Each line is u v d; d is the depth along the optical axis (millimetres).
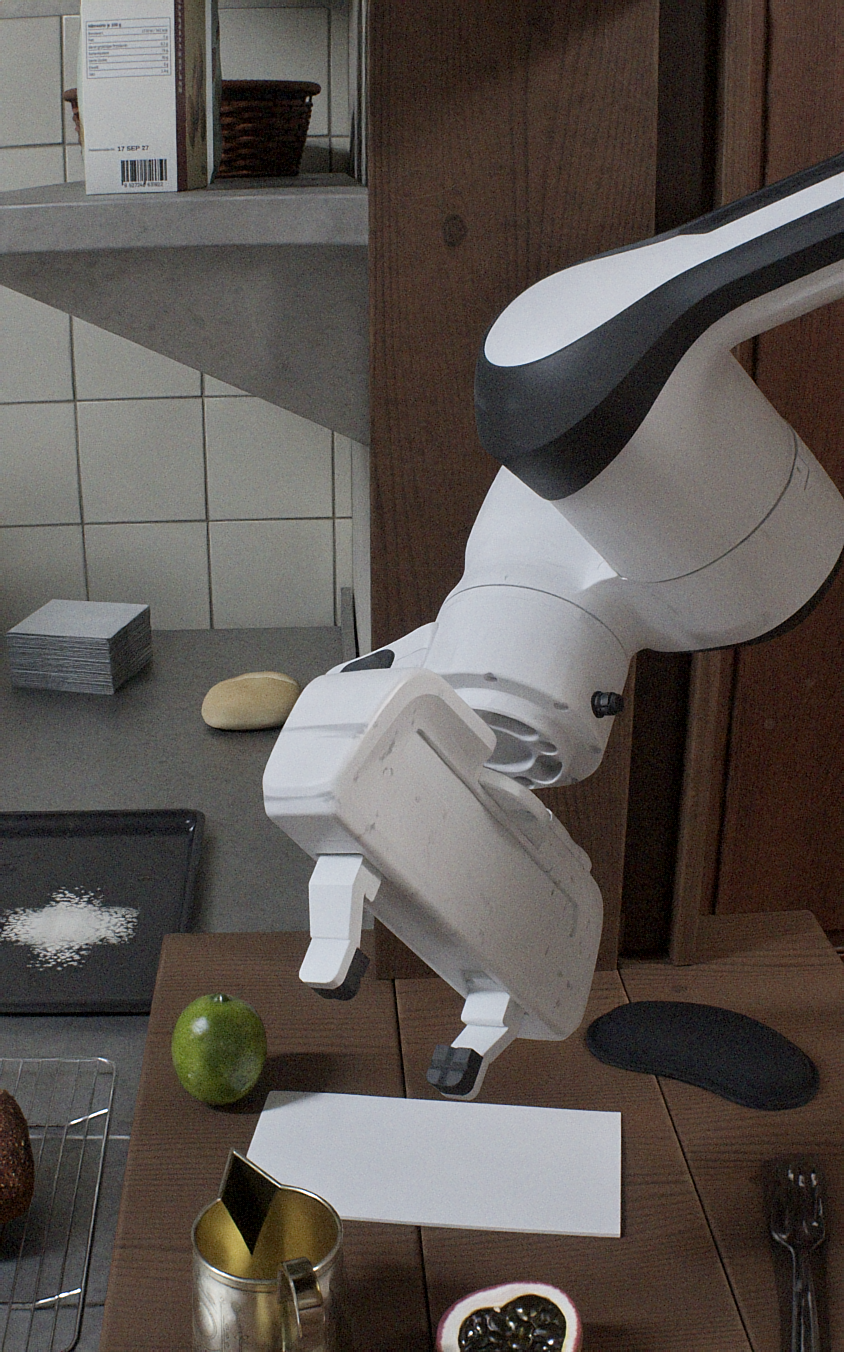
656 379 531
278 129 1358
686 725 880
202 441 1745
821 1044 835
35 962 1064
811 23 1100
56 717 1534
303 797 519
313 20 1581
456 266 761
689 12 741
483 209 752
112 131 889
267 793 531
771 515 573
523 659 601
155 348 928
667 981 905
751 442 563
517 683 597
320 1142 751
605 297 537
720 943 948
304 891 1182
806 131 1131
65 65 1578
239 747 1461
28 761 1425
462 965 612
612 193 753
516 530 646
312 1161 736
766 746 1321
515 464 565
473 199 750
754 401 569
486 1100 791
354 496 1665
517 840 608
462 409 789
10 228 801
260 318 926
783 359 1197
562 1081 807
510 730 613
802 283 515
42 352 1693
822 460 1230
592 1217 694
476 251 759
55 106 1594
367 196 810
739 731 1313
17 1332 715
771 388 1205
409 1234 687
